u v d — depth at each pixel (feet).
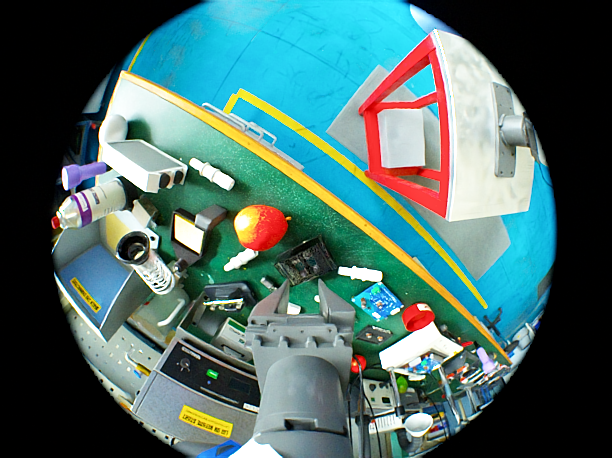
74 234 0.821
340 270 1.023
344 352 0.362
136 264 0.584
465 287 4.177
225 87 2.649
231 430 0.664
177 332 0.987
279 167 0.858
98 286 0.952
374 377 1.799
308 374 0.306
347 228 0.969
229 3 1.703
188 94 2.691
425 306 1.127
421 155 2.210
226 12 1.832
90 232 1.028
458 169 0.824
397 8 1.568
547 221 2.846
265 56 2.369
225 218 1.004
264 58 2.388
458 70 0.565
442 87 0.696
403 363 1.241
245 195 0.934
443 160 0.925
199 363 0.912
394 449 1.812
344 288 1.155
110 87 2.347
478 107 0.636
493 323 4.540
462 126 0.713
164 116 0.754
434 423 6.821
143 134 0.798
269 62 2.423
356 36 2.068
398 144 2.192
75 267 0.839
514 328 5.362
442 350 1.168
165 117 0.757
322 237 1.005
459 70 0.563
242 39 2.191
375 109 2.280
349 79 2.480
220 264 1.159
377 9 1.678
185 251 1.074
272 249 1.067
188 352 0.922
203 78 2.551
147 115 0.746
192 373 0.831
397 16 1.686
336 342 0.359
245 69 2.489
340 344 0.360
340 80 2.504
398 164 2.312
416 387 2.059
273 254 1.082
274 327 0.376
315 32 2.101
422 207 3.337
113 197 0.790
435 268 3.960
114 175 0.925
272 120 2.908
